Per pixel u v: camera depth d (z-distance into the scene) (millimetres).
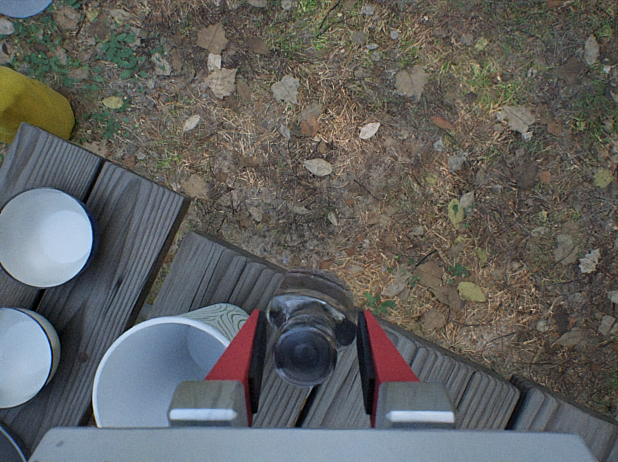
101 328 630
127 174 629
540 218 1040
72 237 629
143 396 239
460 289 1044
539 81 1041
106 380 209
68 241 629
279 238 1058
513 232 1042
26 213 613
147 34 1072
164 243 630
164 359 271
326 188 1057
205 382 106
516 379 331
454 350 1045
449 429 99
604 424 303
